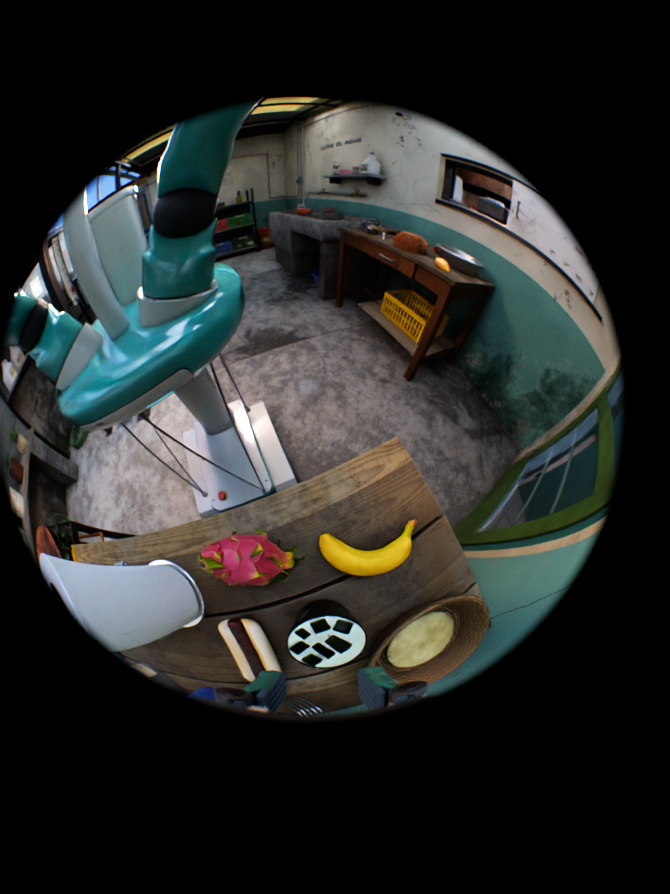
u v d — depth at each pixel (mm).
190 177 109
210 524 274
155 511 926
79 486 905
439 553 240
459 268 829
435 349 1341
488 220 576
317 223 1321
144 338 249
